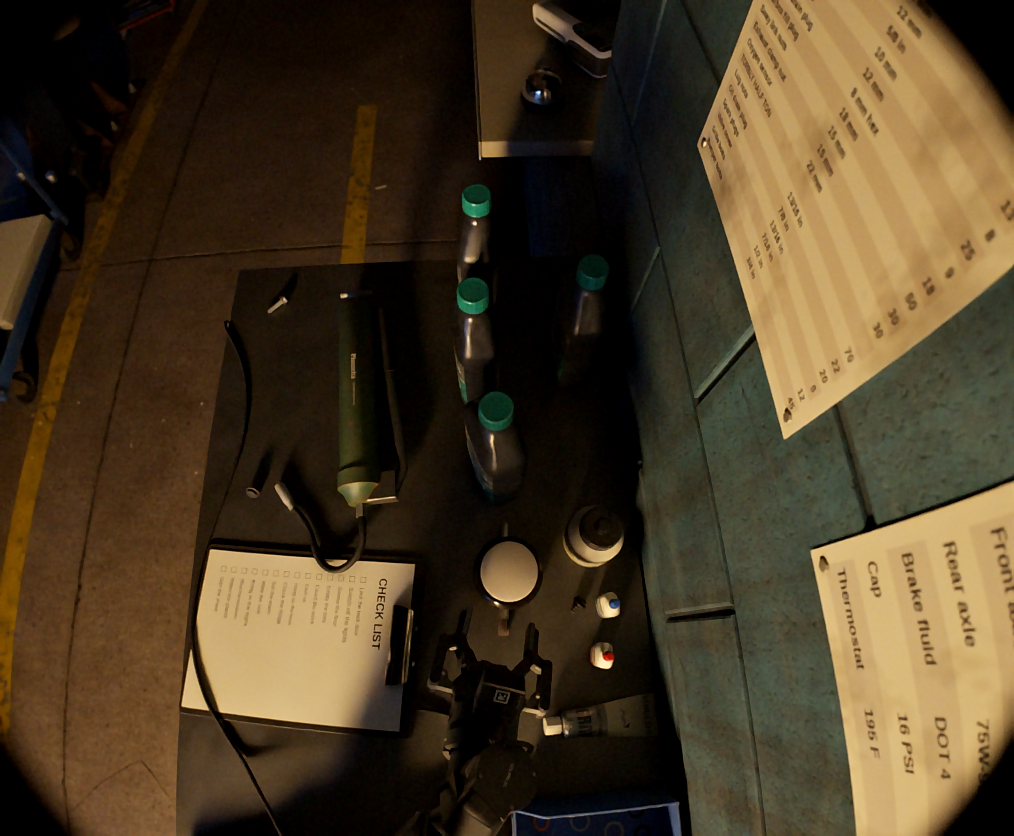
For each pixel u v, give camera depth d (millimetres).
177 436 1702
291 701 642
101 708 1376
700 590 530
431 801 405
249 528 728
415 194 2118
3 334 1645
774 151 350
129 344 1830
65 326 1856
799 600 352
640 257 679
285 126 2271
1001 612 189
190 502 1620
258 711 636
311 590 695
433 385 819
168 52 2523
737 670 446
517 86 954
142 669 1426
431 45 2518
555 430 796
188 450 1685
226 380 814
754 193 384
